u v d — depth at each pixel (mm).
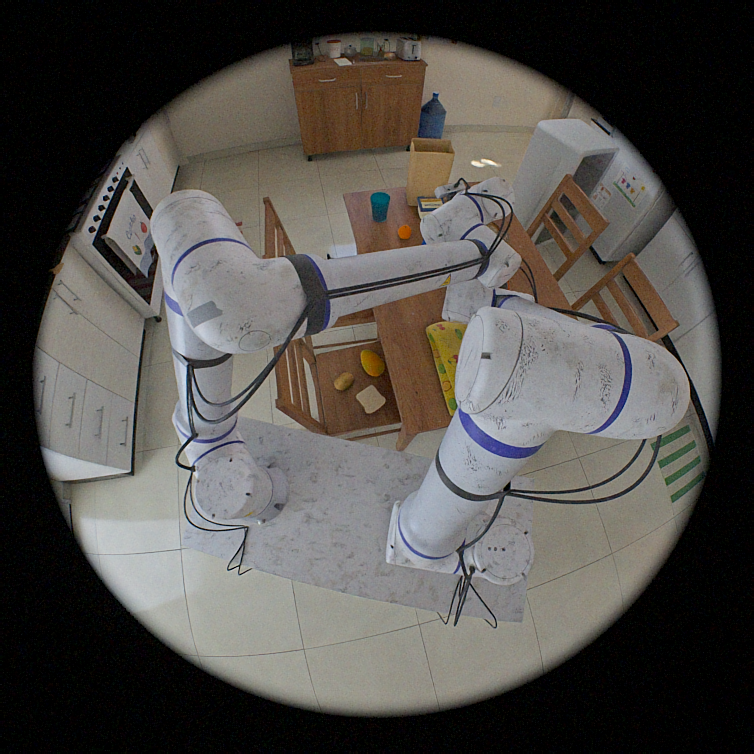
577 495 1576
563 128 1604
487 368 271
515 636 1290
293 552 903
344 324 1528
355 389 1320
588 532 1494
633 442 1702
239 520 934
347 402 1295
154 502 1499
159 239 369
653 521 1505
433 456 1652
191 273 325
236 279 326
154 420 1683
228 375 617
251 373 1823
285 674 1199
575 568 1420
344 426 1252
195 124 2410
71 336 1179
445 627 1314
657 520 1506
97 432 1264
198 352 504
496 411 295
